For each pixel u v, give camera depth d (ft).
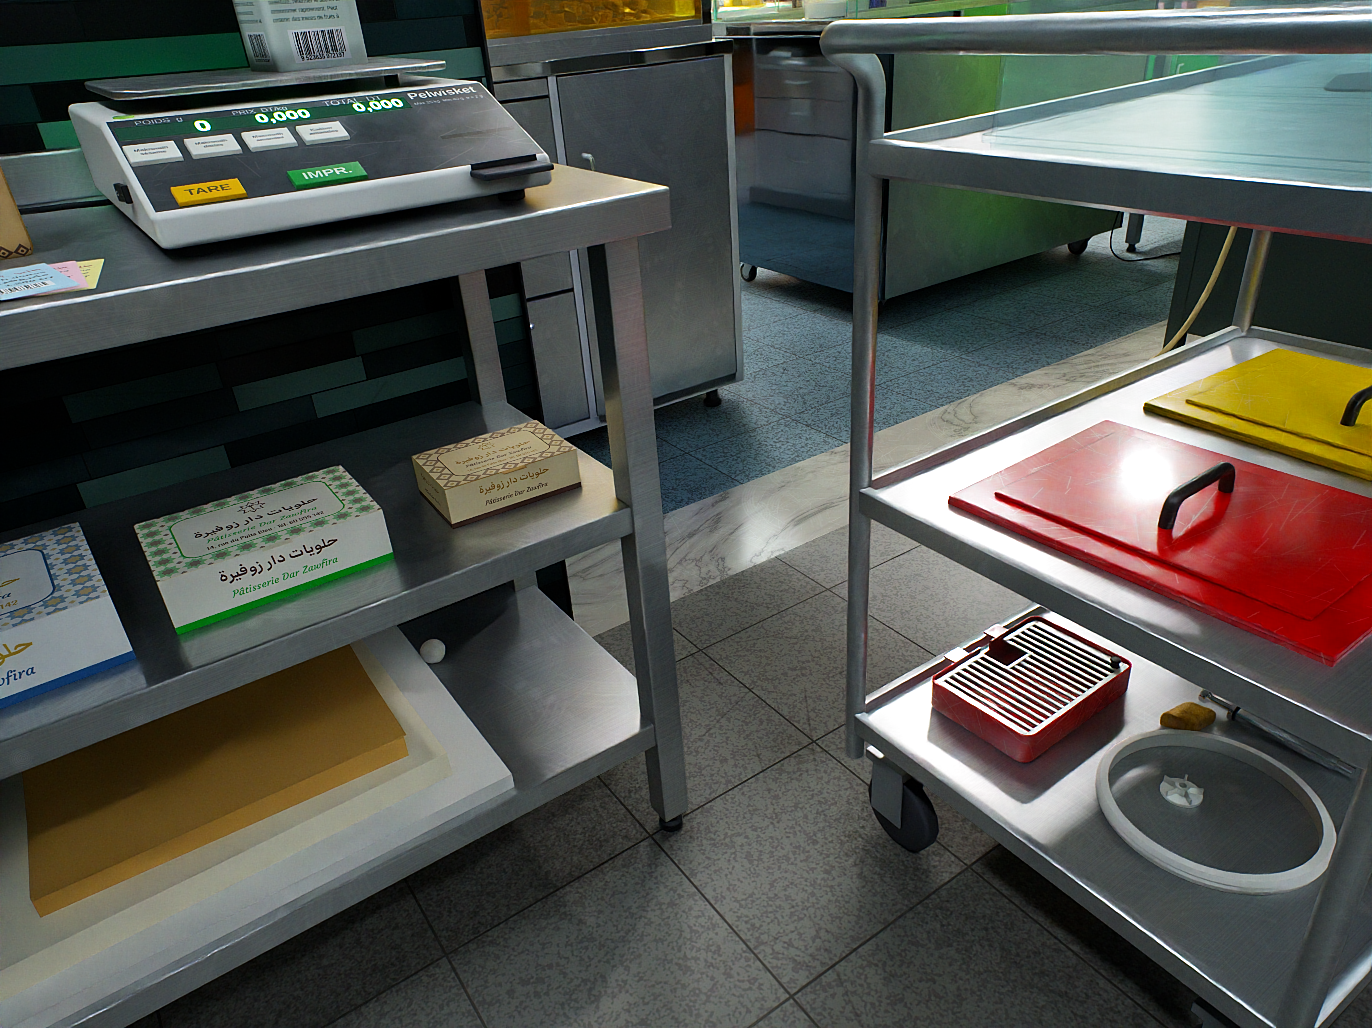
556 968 3.836
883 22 2.489
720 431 8.295
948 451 3.727
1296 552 2.918
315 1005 3.775
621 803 4.577
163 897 3.256
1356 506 3.128
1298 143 2.563
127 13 3.462
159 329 2.382
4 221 2.632
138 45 3.511
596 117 6.978
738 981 3.734
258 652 2.938
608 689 4.292
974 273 11.976
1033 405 8.332
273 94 3.154
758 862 4.221
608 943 3.918
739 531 6.762
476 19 4.126
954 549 3.171
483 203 2.998
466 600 5.008
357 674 4.051
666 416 8.663
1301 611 2.664
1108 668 4.013
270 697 3.956
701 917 3.995
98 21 3.426
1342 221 1.960
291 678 4.059
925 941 3.834
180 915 3.297
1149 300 10.582
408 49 4.016
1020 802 3.568
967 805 3.558
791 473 7.501
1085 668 4.015
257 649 2.933
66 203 3.219
